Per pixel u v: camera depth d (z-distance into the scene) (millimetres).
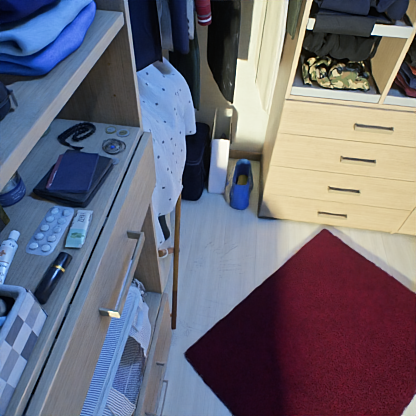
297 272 1913
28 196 597
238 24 1381
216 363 1585
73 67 441
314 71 1539
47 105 383
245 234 2102
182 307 1776
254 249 2031
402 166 1736
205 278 1892
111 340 929
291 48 1547
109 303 610
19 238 538
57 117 748
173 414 1457
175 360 1602
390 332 1704
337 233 2132
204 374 1555
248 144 2469
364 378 1558
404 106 1523
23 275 496
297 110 1581
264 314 1741
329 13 1258
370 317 1754
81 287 509
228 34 1454
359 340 1671
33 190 589
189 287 1852
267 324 1711
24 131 351
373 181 1832
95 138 708
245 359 1595
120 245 633
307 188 1930
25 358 413
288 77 1530
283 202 2037
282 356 1608
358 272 1928
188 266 1938
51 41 401
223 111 2213
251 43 1949
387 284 1896
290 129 1661
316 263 1970
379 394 1517
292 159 1793
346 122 1594
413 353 1641
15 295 413
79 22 474
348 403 1490
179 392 1514
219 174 2203
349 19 1257
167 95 1305
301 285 1859
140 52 913
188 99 1469
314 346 1647
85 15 487
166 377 1552
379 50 1586
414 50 1383
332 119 1592
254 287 1866
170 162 1292
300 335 1680
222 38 1543
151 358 1159
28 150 354
